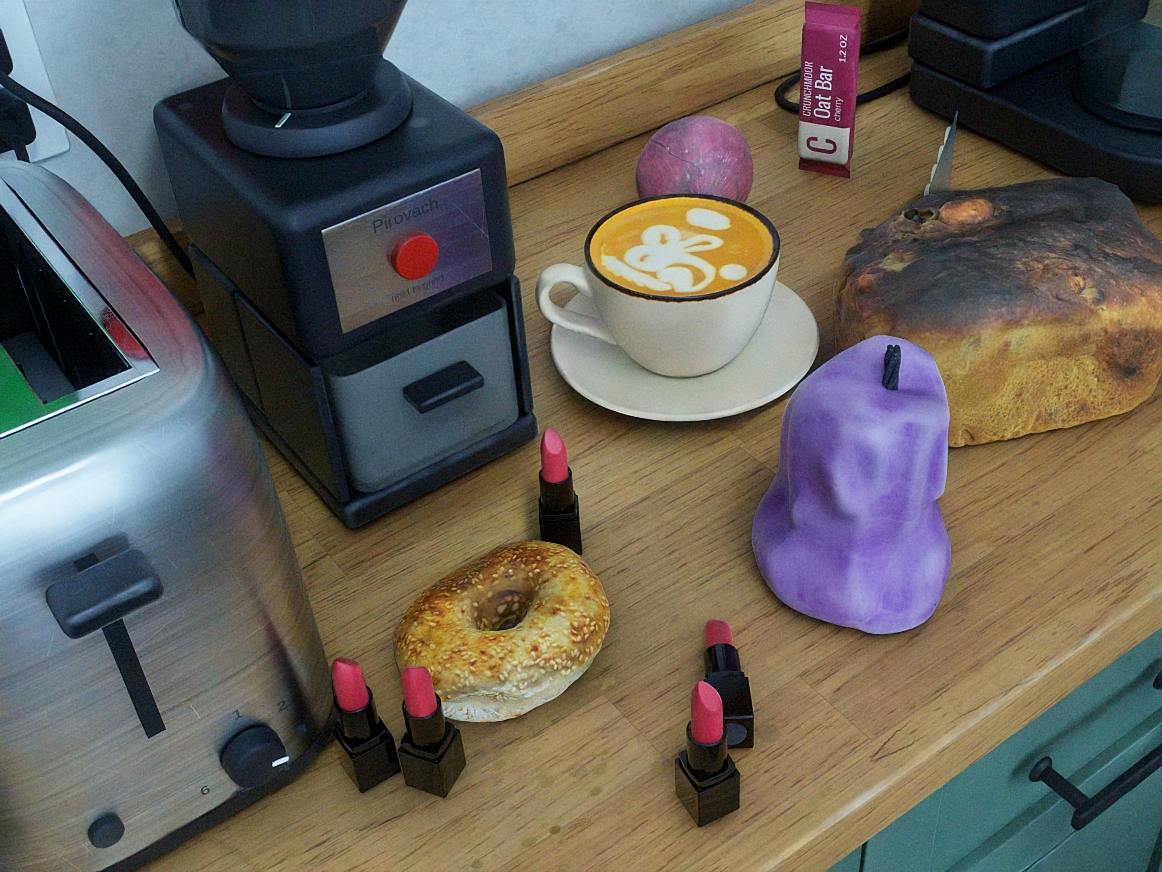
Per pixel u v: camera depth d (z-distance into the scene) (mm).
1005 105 934
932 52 966
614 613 653
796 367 761
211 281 716
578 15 965
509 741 600
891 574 622
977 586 651
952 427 710
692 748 539
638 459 735
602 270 740
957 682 609
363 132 623
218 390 497
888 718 596
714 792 549
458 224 638
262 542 521
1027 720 625
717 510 701
